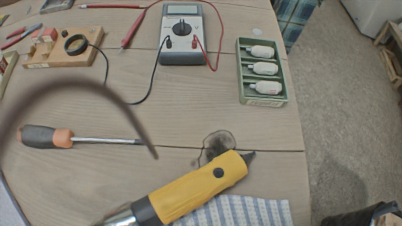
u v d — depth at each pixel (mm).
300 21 1057
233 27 392
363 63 1609
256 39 353
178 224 235
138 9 405
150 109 304
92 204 239
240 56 330
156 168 266
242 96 298
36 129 248
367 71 1568
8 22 413
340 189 1095
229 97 320
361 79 1511
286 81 340
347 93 1426
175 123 296
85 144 274
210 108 309
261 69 320
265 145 288
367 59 1646
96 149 272
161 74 332
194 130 293
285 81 313
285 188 262
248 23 400
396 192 1050
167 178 261
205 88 324
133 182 256
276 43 350
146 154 274
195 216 241
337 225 810
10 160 247
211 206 247
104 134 282
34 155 258
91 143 275
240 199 251
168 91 319
